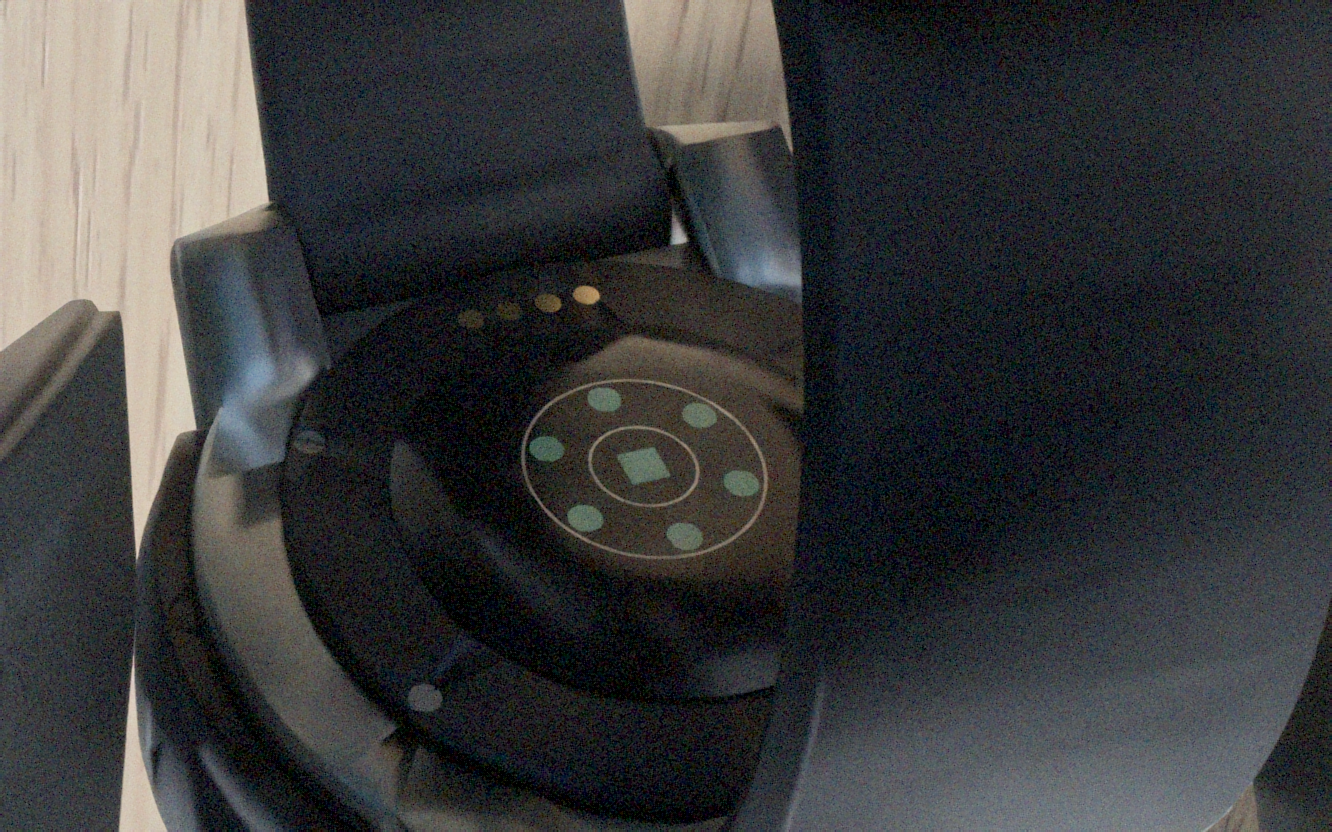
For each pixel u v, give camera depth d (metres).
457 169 0.153
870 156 0.092
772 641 0.127
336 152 0.153
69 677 0.118
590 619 0.128
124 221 0.342
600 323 0.146
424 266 0.151
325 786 0.125
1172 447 0.096
